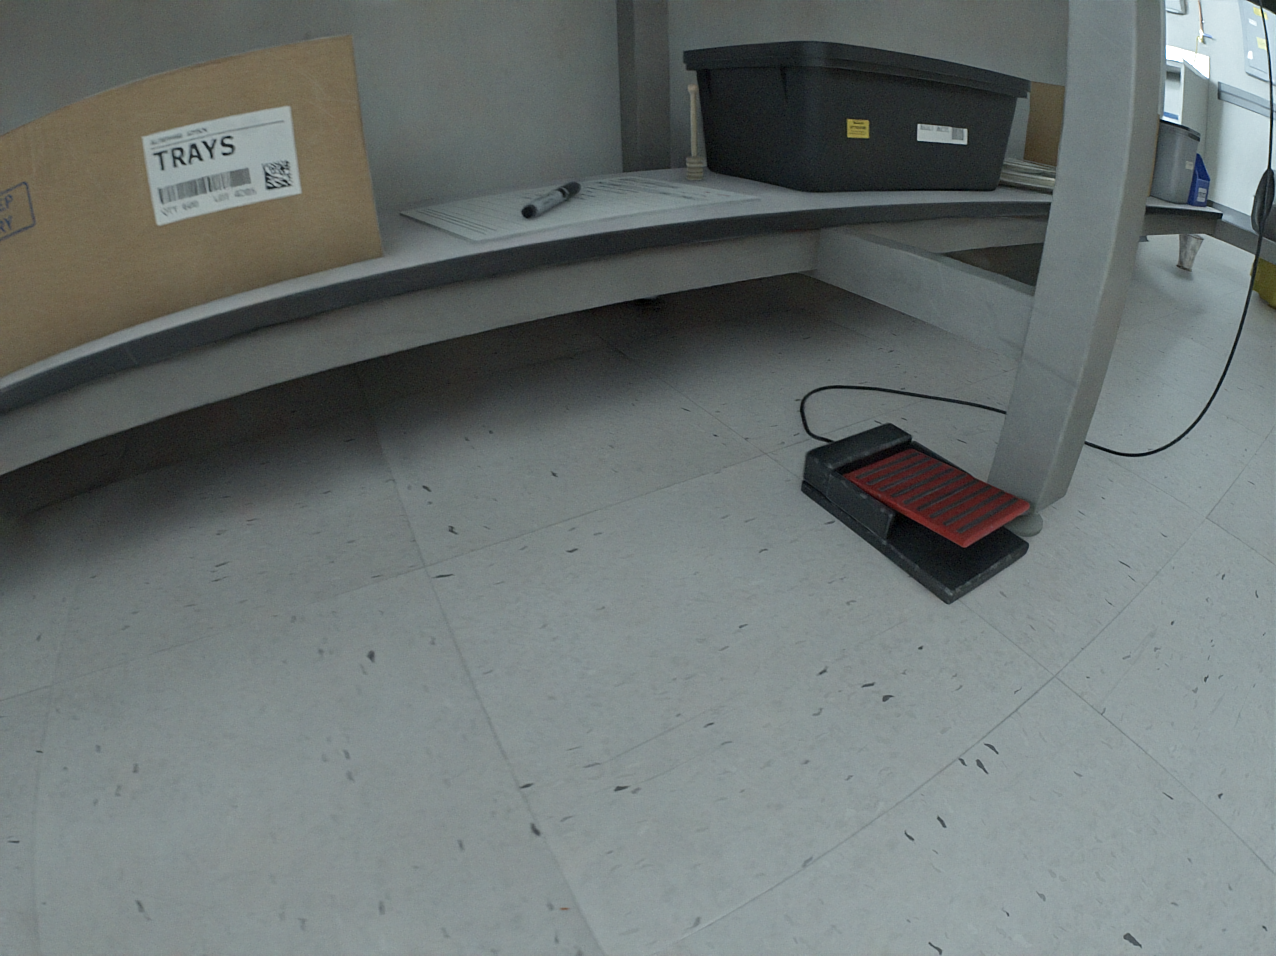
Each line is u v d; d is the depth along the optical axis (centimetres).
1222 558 40.5
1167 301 102.6
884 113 58.0
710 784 30.3
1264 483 48.8
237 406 70.5
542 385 70.3
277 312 36.9
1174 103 268.0
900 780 29.5
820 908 24.3
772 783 30.1
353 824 28.3
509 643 39.0
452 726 33.7
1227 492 48.1
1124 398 65.1
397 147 72.6
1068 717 31.1
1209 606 36.4
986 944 21.5
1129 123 27.2
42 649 36.6
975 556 41.9
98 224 31.1
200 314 35.5
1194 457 53.6
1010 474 43.6
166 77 29.4
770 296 95.0
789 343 78.6
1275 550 40.2
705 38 82.9
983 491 42.9
